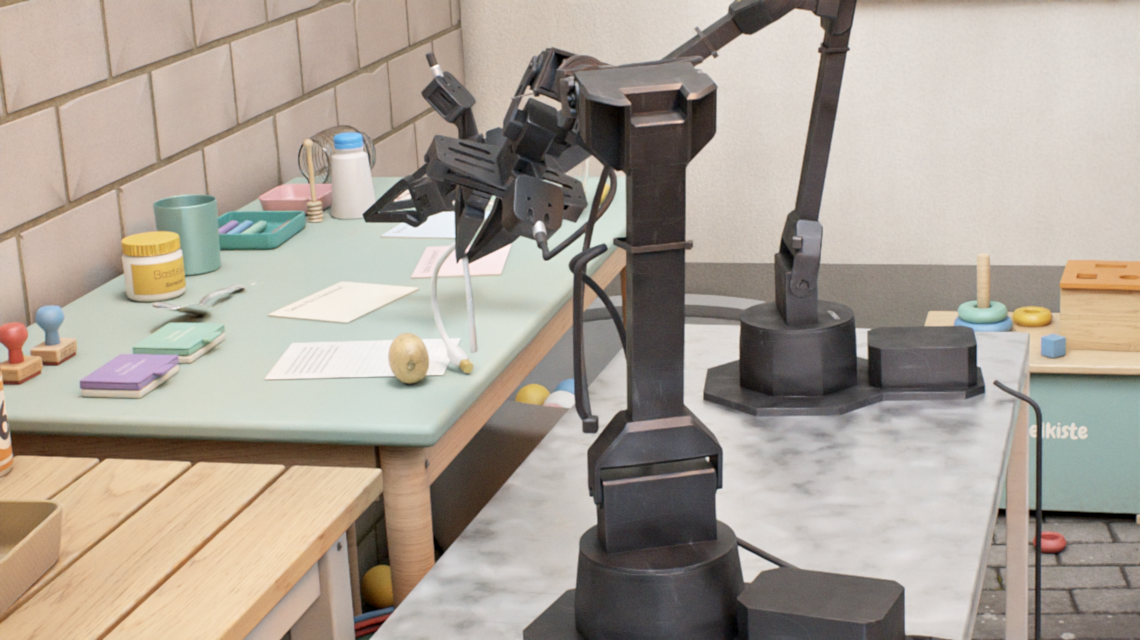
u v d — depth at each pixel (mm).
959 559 1709
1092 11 3517
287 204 2703
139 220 2531
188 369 2036
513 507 1885
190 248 2406
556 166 2110
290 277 2385
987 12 3562
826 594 1521
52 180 2318
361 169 2668
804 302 2123
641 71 1474
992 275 3688
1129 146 3565
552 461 2003
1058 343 3353
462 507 3298
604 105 1425
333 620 1746
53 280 2324
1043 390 3363
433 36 3653
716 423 2089
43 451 1972
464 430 2031
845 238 3737
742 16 2053
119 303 2310
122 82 2483
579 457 2010
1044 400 3368
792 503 1856
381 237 2560
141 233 2342
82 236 2389
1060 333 3402
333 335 2130
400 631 1629
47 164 2307
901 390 2132
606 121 1431
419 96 3573
